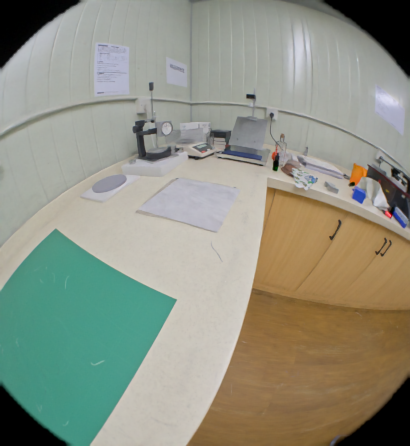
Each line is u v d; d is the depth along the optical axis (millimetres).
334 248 683
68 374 93
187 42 646
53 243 297
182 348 165
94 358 130
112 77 404
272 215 747
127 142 676
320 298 955
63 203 439
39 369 69
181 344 169
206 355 158
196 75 893
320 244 714
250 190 506
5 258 210
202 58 771
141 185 541
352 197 520
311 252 768
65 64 175
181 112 1013
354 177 684
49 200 386
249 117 796
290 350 741
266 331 885
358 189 486
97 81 355
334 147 832
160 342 170
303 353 698
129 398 98
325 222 635
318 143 885
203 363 149
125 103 553
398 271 466
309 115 788
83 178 512
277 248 853
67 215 403
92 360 127
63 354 116
